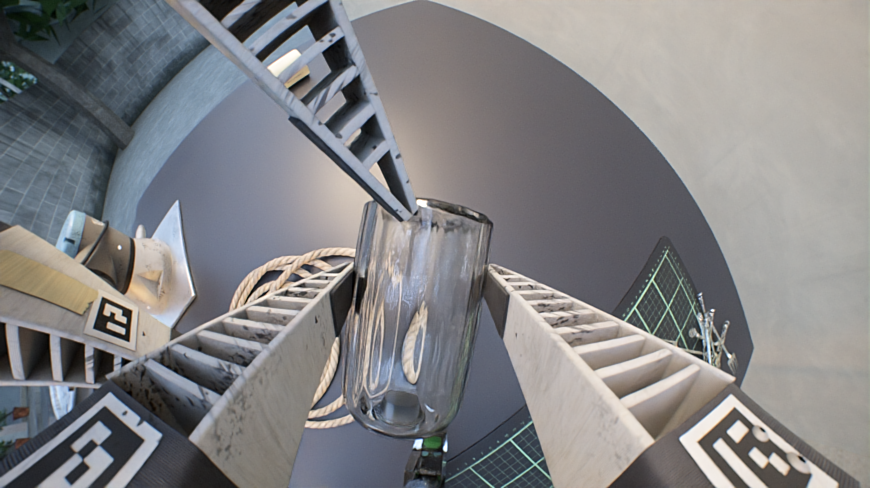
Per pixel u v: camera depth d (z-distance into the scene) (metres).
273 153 0.317
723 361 0.210
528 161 0.302
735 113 0.148
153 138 1.700
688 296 0.247
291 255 0.276
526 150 0.306
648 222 0.280
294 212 0.290
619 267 0.265
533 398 0.052
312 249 0.277
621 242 0.273
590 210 0.284
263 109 0.349
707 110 0.202
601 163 0.303
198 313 0.257
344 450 0.218
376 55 0.372
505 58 0.365
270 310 0.056
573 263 0.267
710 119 0.207
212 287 0.267
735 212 0.243
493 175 0.296
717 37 0.098
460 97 0.333
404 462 0.215
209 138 0.345
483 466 0.210
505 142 0.310
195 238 0.287
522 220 0.281
